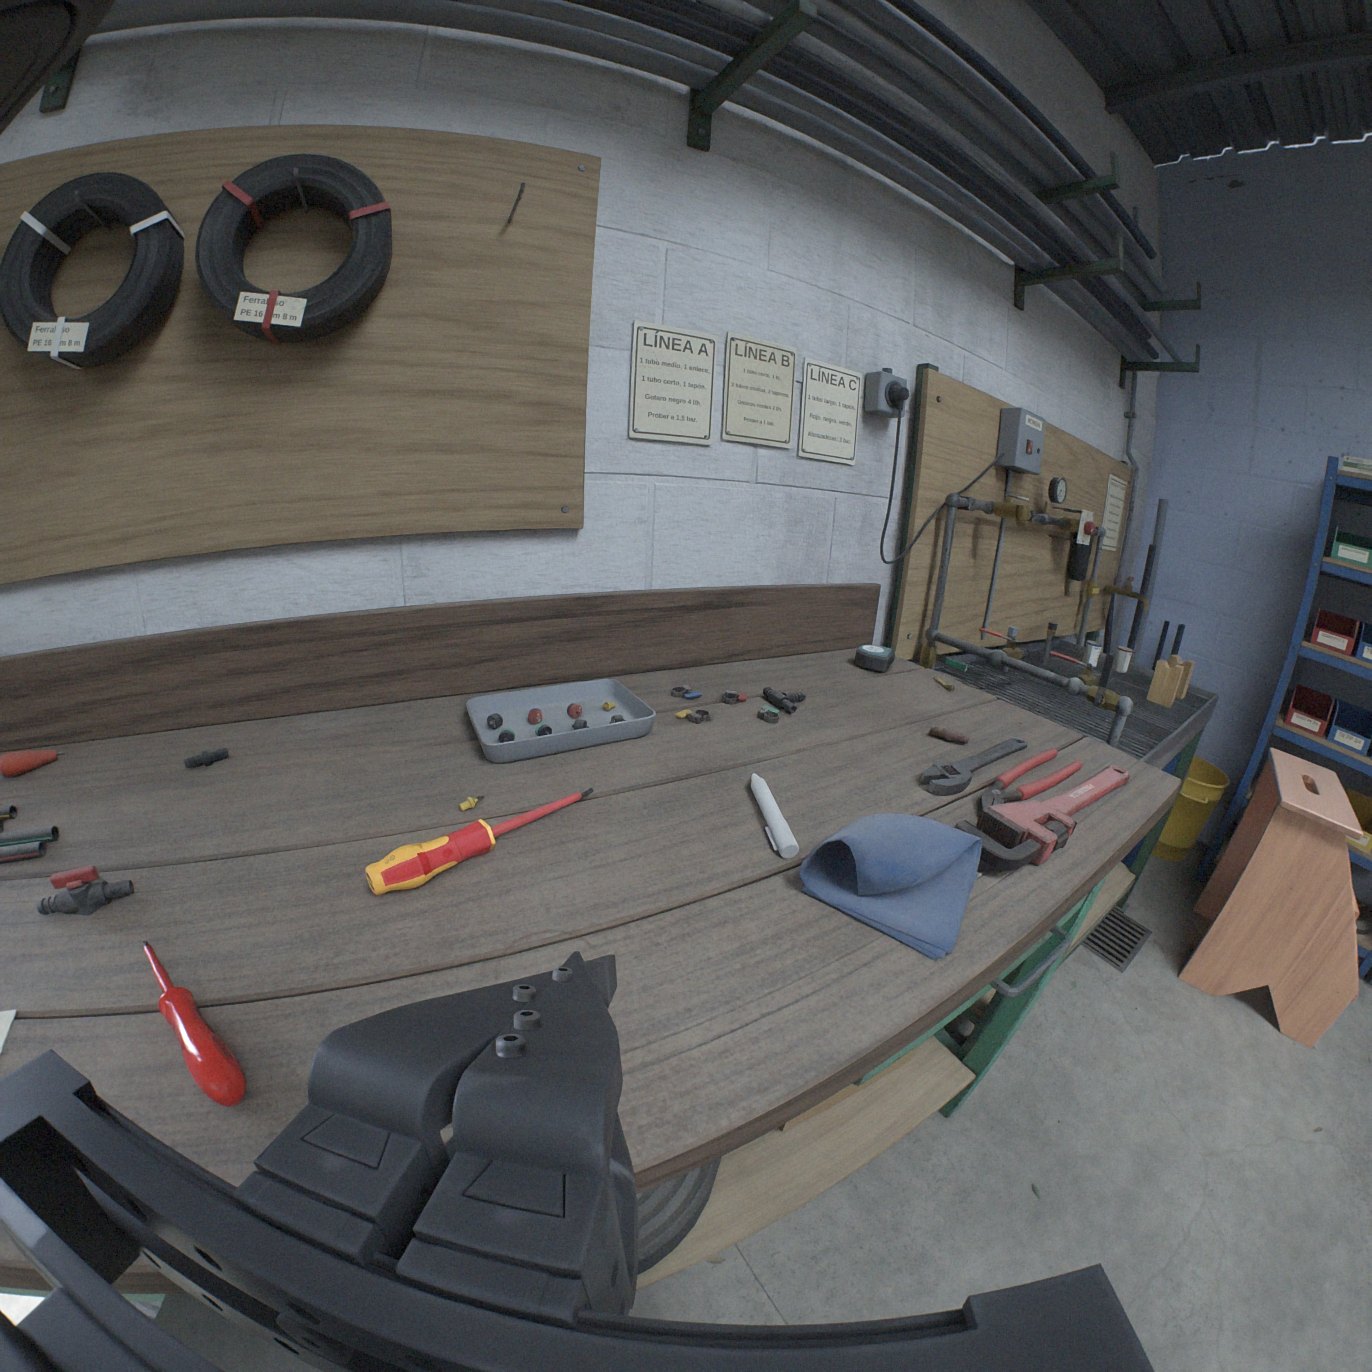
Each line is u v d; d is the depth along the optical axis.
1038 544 1.340
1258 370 1.245
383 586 0.697
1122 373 1.430
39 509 0.404
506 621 0.758
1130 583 1.559
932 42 0.538
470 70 0.466
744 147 0.680
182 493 0.507
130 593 0.519
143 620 0.538
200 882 0.335
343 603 0.677
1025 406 1.216
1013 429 1.071
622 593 0.831
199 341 0.453
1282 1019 0.809
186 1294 0.124
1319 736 1.088
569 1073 0.057
